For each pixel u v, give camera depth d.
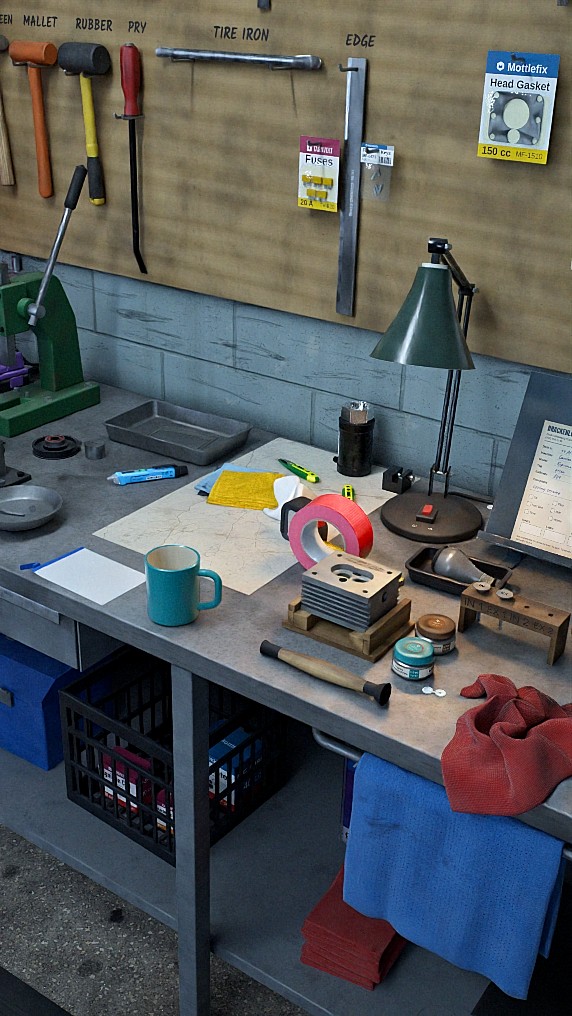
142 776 2.198
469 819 1.363
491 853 1.362
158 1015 2.029
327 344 2.125
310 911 2.009
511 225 1.801
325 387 2.165
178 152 2.148
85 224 2.364
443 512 1.880
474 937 1.430
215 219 2.153
